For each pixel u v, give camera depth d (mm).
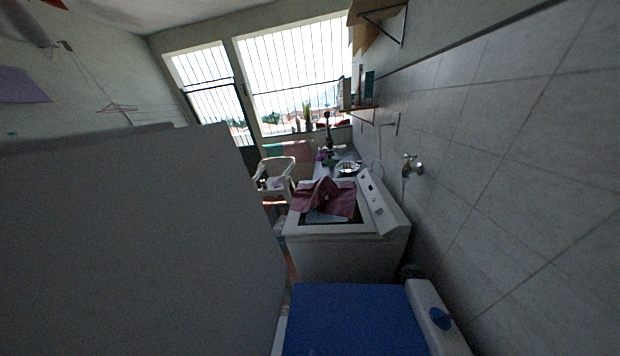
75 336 117
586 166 206
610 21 181
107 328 133
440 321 383
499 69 299
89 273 125
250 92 2097
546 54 235
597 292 205
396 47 708
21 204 100
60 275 112
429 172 538
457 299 453
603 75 188
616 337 193
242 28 1696
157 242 174
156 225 174
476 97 349
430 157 526
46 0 690
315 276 859
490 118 323
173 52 1886
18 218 99
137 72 1728
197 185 232
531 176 263
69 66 1269
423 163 569
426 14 492
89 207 128
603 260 198
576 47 207
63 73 1237
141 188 163
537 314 270
